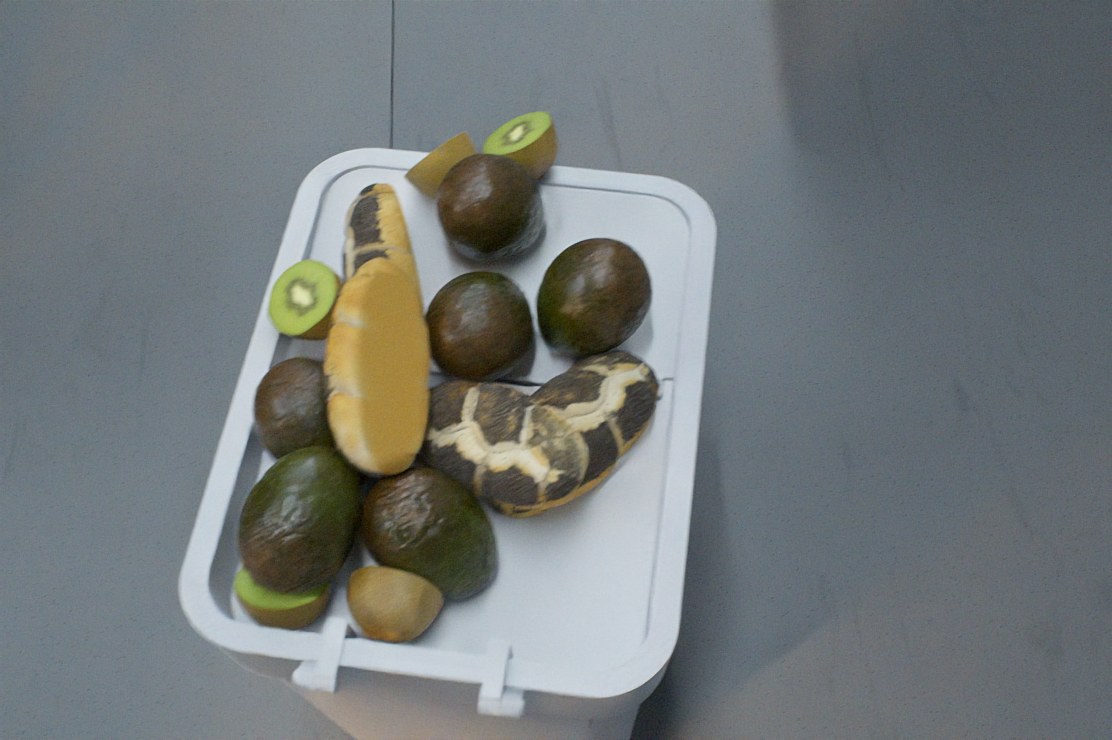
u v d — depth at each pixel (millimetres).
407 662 844
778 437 1516
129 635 1436
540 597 916
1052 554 1455
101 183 1668
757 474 1499
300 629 910
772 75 1715
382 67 1730
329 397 877
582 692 834
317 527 846
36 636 1437
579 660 898
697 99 1702
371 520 873
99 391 1553
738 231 1624
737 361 1555
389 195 970
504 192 951
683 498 904
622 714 986
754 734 1384
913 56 1724
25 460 1520
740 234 1622
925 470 1497
